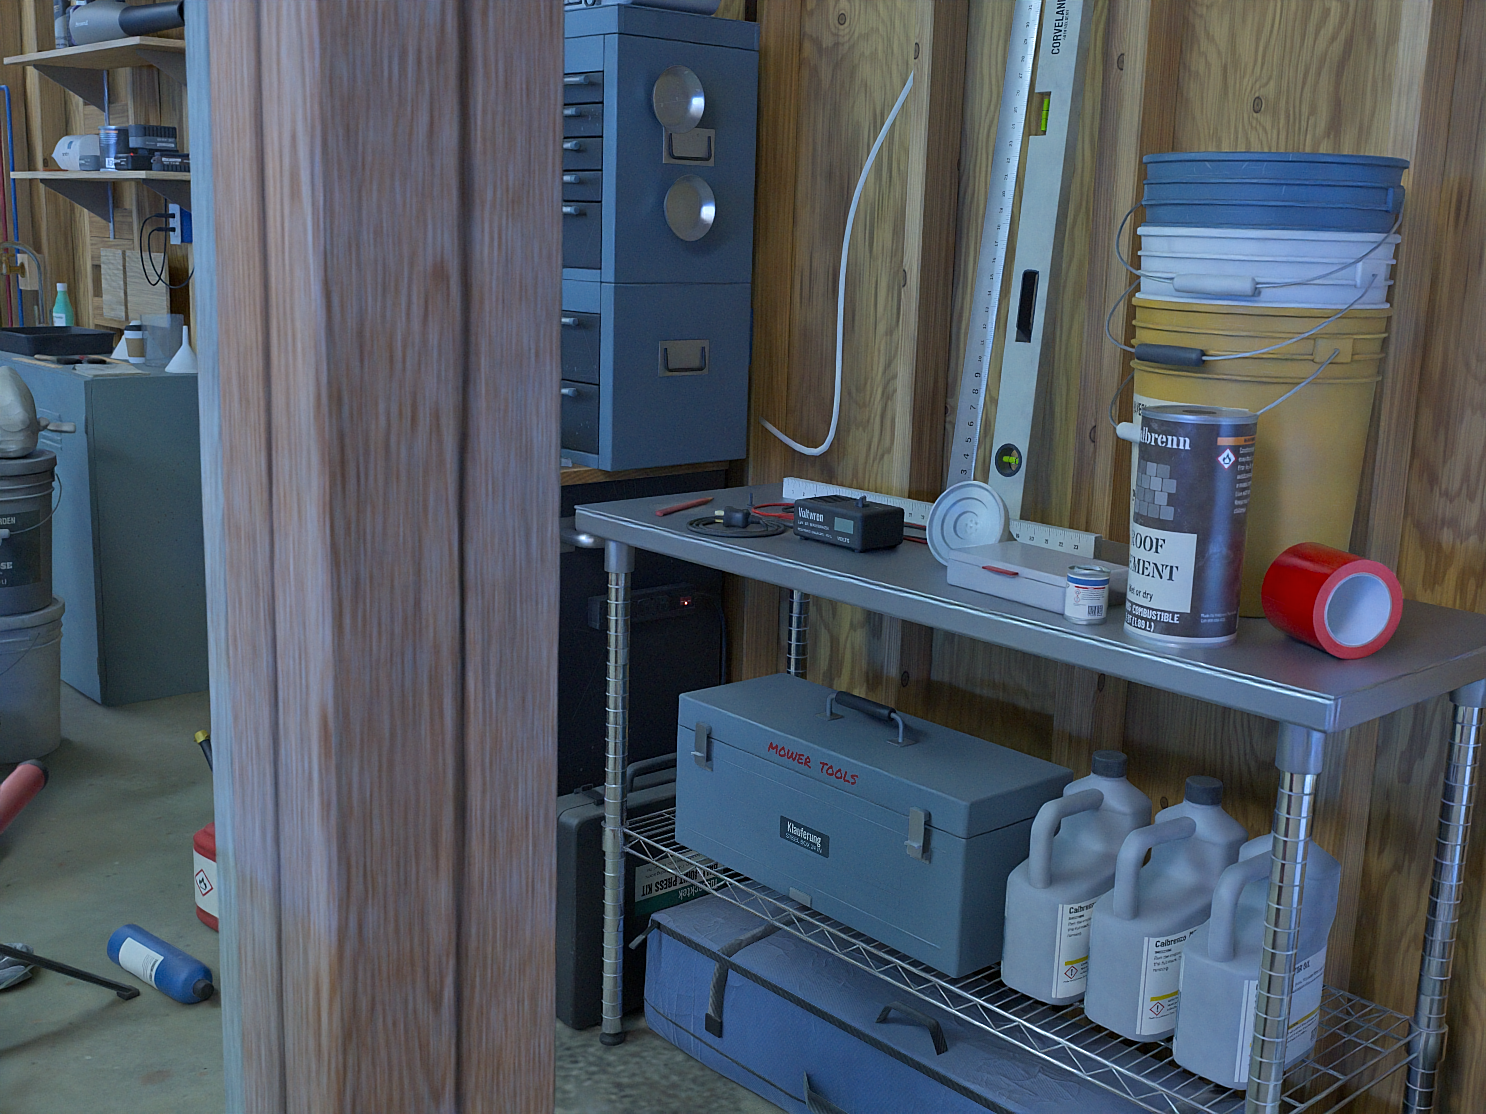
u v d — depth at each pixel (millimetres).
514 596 1143
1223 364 1861
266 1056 1197
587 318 2682
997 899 2149
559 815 2671
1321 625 1723
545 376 1128
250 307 1075
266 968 1178
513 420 1117
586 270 2669
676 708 2948
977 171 2626
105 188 5103
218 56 1070
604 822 2624
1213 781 2016
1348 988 2293
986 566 1980
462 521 1108
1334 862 1902
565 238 2702
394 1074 1146
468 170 1061
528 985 1214
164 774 3908
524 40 1070
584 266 2671
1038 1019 2349
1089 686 2464
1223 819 1999
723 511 2396
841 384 2913
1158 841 1952
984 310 2499
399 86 1016
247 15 1031
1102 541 2370
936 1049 2243
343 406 1029
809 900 2321
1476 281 2048
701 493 2680
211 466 1155
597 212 2629
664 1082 2581
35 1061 2585
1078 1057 2243
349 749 1075
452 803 1139
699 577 2930
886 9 2732
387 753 1095
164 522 4430
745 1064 2510
